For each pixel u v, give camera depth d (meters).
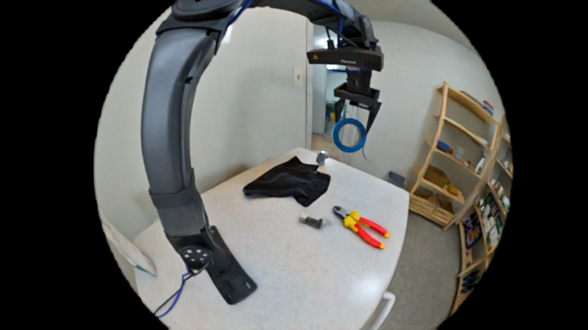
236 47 0.267
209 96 0.304
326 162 0.499
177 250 0.071
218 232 0.213
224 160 0.456
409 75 0.744
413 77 0.722
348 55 0.115
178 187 0.068
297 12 0.071
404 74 0.782
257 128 0.526
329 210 0.298
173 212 0.066
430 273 0.395
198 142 0.341
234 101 0.390
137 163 0.137
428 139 0.908
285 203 0.318
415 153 1.098
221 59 0.259
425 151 0.986
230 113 0.400
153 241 0.114
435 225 0.840
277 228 0.253
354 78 0.195
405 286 0.431
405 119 1.042
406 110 0.986
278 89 0.515
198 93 0.266
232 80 0.340
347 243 0.218
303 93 0.643
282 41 0.379
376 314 0.310
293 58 0.477
